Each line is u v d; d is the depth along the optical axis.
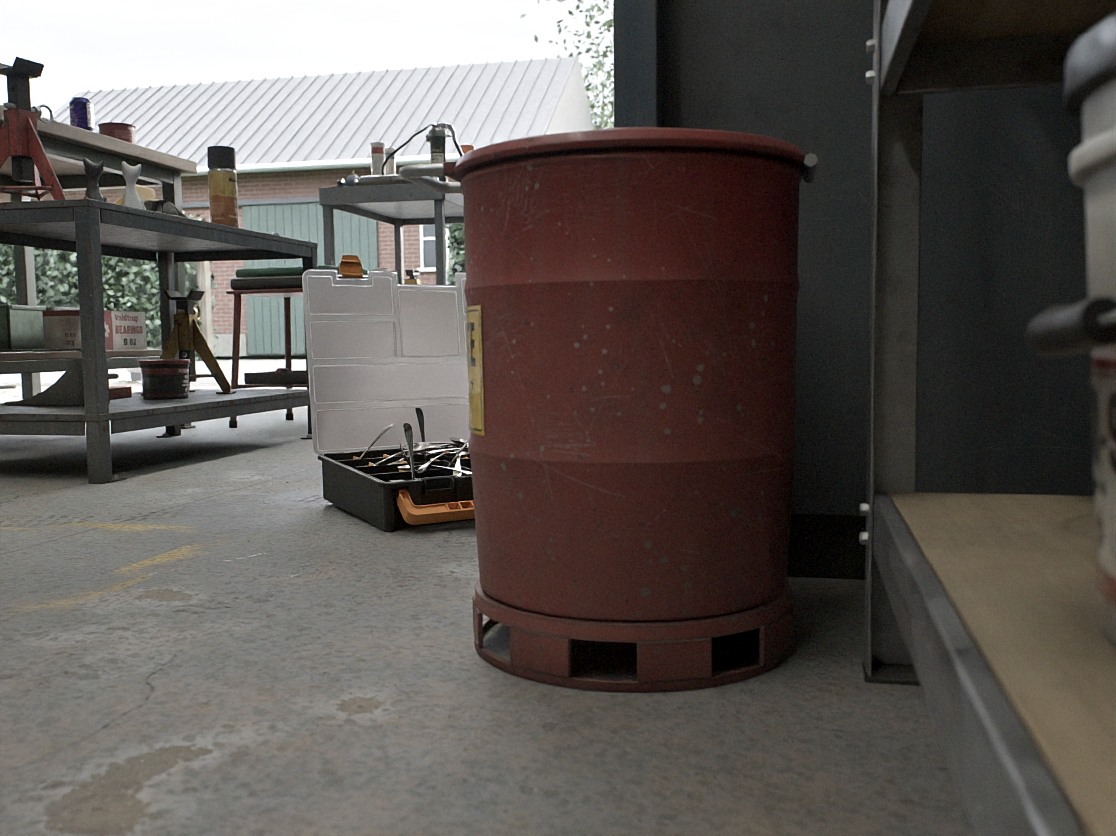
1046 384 1.021
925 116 1.025
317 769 0.623
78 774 0.621
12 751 0.657
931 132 1.025
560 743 0.658
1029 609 0.445
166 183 3.003
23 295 3.159
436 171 0.831
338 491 1.553
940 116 1.022
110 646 0.881
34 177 2.056
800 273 1.064
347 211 4.003
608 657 0.833
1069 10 0.668
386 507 1.382
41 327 2.851
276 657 0.844
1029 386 1.025
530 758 0.635
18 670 0.820
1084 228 1.002
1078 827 0.250
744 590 0.774
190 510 1.587
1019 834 0.270
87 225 1.853
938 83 0.743
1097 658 0.377
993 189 1.017
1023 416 1.029
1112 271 0.366
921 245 1.036
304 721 0.702
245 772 0.620
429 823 0.552
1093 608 0.446
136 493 1.773
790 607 0.833
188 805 0.577
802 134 1.052
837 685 0.761
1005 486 1.038
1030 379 1.024
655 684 0.748
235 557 1.237
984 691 0.345
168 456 2.343
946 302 1.035
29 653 0.864
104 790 0.598
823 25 1.039
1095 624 0.421
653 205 0.718
